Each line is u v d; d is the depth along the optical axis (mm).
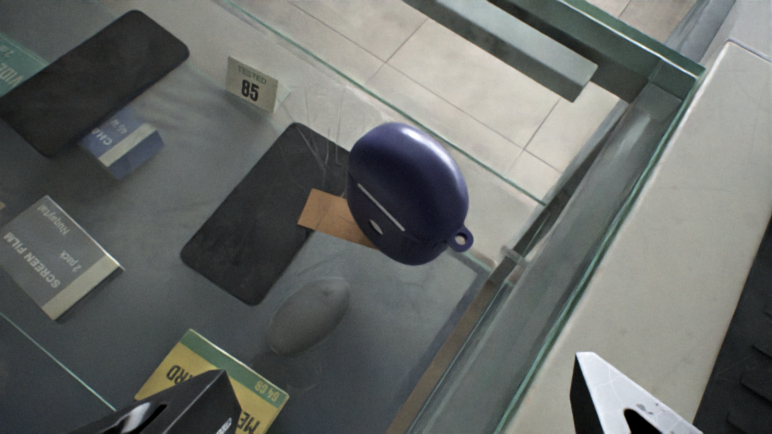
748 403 218
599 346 226
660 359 227
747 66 301
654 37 1623
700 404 218
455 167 183
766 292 240
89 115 439
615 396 113
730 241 254
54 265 383
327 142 450
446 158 181
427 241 188
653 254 247
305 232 415
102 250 391
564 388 218
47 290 375
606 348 226
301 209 422
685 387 223
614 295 237
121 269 392
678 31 538
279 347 543
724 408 216
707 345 231
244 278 395
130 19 484
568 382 219
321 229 236
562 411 214
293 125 454
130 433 108
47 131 430
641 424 109
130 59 466
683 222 255
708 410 216
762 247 250
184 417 108
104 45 469
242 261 400
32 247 387
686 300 239
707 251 250
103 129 619
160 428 102
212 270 396
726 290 243
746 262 250
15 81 640
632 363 225
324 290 564
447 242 191
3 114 433
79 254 388
